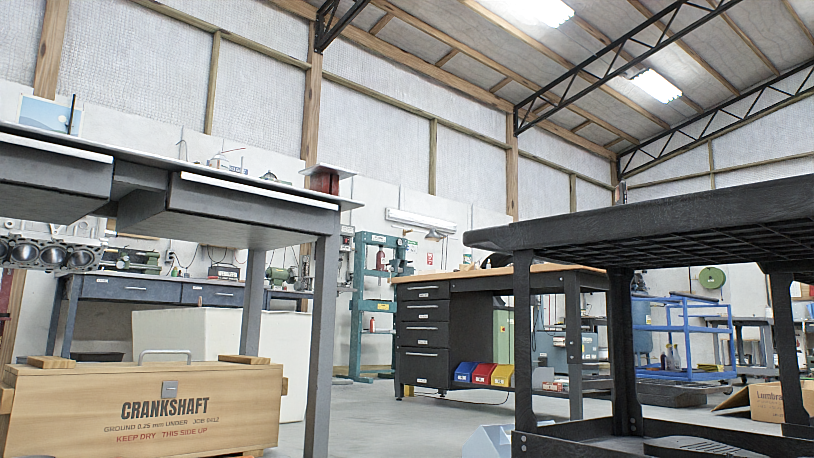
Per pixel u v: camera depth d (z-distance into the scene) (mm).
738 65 8915
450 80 7920
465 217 7771
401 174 7207
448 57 7619
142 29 5185
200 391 1401
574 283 3185
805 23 8163
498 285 3611
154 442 1315
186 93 5373
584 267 3126
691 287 9697
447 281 3955
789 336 1907
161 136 5045
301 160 6033
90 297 3904
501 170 8695
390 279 4289
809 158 8797
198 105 5450
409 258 6943
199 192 1310
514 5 6953
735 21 7881
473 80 8295
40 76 4465
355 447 2418
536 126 9508
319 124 6406
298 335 3085
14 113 4315
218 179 1318
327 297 1530
